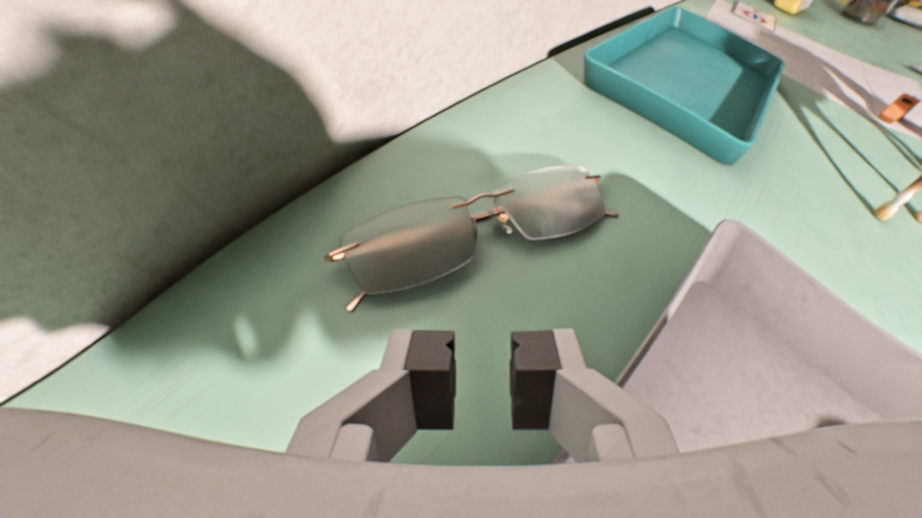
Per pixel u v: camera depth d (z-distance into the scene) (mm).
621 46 307
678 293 137
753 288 169
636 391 153
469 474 51
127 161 128
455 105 270
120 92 112
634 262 195
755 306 172
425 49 217
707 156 251
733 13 463
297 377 152
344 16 166
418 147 233
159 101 126
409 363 86
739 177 242
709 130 235
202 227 175
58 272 125
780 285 158
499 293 180
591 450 65
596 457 62
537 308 177
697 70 321
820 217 228
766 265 159
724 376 157
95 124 111
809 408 147
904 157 292
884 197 251
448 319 172
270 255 184
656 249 200
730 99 297
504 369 160
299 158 199
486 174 223
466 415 149
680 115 244
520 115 257
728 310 177
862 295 192
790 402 149
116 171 126
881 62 445
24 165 101
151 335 154
